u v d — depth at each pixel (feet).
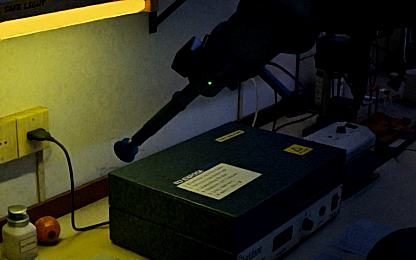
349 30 2.186
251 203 3.877
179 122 5.806
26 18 3.662
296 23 2.149
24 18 3.657
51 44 4.627
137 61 5.271
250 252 3.913
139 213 4.283
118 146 2.945
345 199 5.026
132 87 5.292
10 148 4.436
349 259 4.185
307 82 7.232
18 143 4.478
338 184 4.640
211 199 3.955
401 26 2.145
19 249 4.309
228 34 2.343
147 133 2.816
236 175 4.270
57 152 4.878
